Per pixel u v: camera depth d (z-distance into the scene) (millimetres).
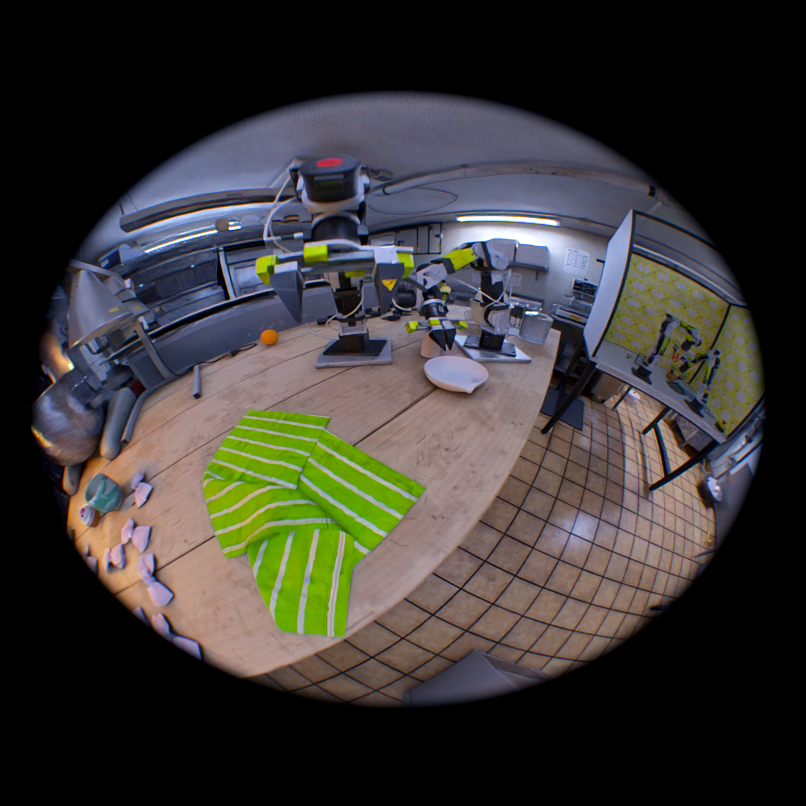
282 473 258
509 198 801
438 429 352
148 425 332
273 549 166
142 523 121
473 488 254
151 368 540
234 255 1709
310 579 141
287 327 1074
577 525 703
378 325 883
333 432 349
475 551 712
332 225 134
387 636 338
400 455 308
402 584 146
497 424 357
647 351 910
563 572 493
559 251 1299
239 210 711
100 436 191
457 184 730
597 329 807
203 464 265
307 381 492
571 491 900
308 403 417
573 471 1019
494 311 508
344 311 463
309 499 224
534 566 575
